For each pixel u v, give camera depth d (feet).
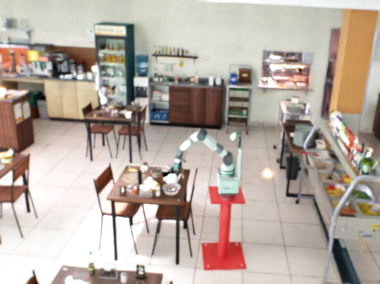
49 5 26.946
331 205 12.735
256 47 27.141
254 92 28.207
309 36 26.707
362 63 16.277
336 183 14.139
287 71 33.560
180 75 28.083
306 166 15.282
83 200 17.799
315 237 15.943
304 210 17.905
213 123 27.486
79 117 27.434
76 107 27.199
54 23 27.335
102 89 22.137
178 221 13.340
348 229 12.309
